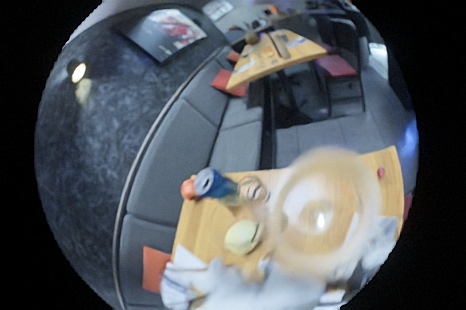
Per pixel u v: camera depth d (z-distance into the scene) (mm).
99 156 434
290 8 876
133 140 636
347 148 641
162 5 642
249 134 823
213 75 1110
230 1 1093
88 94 337
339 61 501
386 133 319
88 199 316
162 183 611
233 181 272
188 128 810
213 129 1007
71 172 242
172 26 834
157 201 564
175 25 868
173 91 917
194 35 1130
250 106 969
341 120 754
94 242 231
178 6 888
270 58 607
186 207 408
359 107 615
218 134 1082
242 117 971
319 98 1018
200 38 1204
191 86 874
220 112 1112
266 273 66
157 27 678
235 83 702
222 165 844
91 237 230
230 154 846
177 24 891
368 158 120
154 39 686
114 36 349
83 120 333
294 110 1084
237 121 992
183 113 789
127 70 567
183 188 357
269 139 1011
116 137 540
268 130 1076
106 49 345
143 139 695
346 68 434
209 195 218
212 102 1043
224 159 858
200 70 1099
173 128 717
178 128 747
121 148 564
